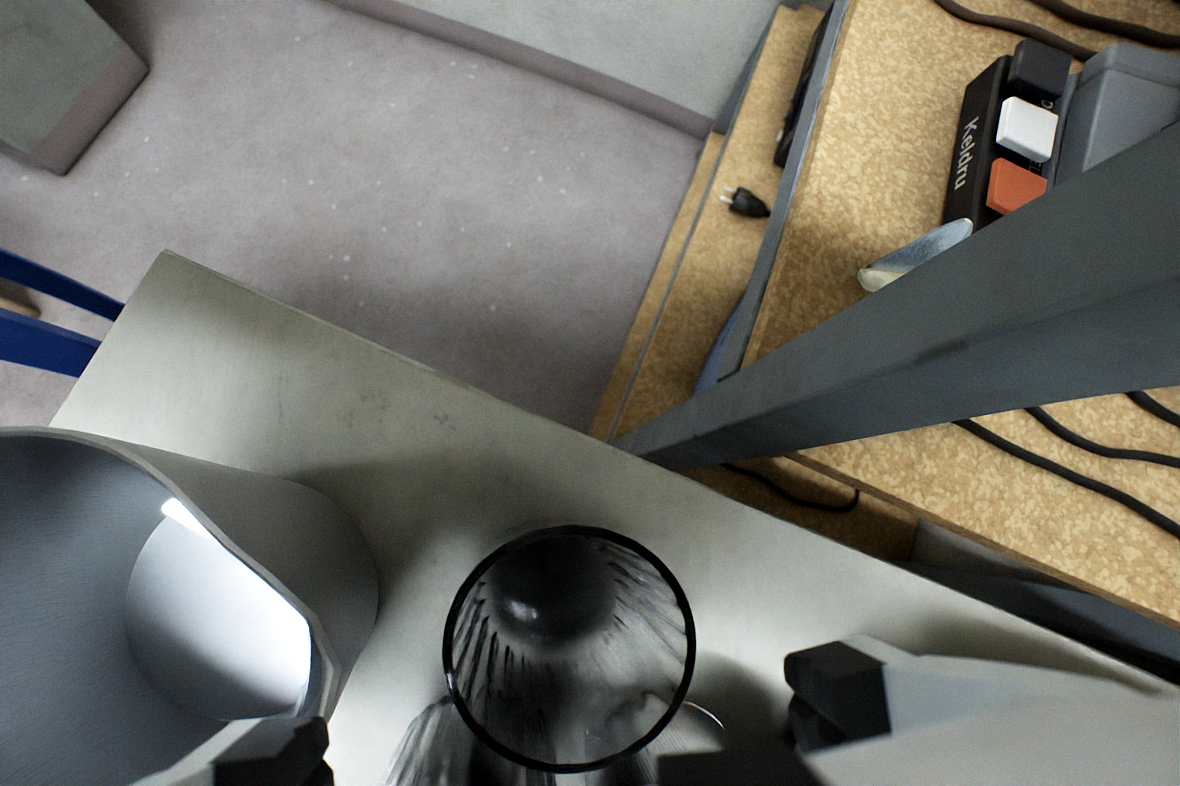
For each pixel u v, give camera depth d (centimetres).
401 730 20.5
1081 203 8.8
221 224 116.2
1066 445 26.7
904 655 7.0
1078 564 25.2
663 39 108.2
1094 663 24.2
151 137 119.0
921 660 6.6
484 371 115.5
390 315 115.9
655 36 108.2
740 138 76.1
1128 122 24.9
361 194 121.2
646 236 126.2
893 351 13.4
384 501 22.5
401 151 124.6
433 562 22.2
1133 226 7.8
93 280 110.1
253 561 9.6
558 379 116.8
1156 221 7.5
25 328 33.4
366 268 117.5
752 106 77.8
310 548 14.0
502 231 122.7
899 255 23.3
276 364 23.2
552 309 119.9
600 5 105.6
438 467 23.0
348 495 22.4
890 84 30.8
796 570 23.7
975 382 11.8
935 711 6.1
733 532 23.7
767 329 26.0
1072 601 40.4
